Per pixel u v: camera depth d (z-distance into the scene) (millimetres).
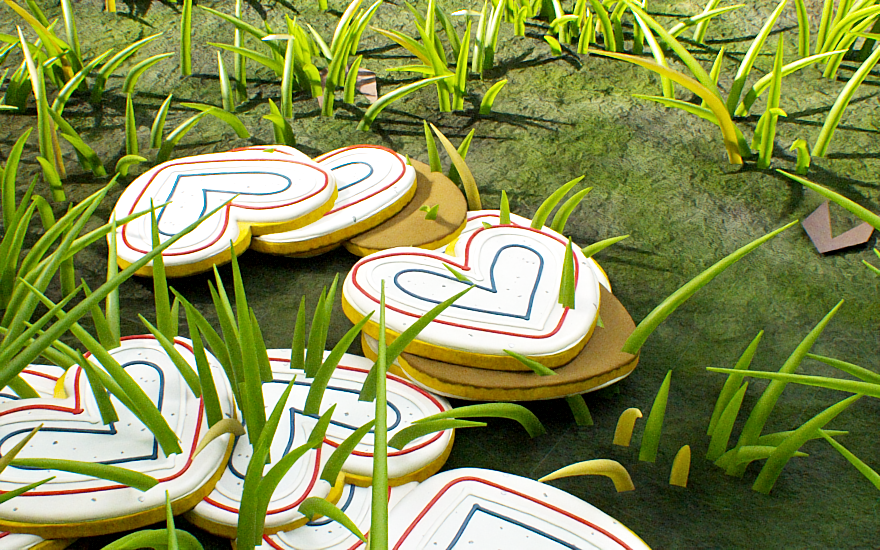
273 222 513
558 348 436
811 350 481
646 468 428
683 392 460
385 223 533
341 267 522
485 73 669
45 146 568
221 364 418
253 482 368
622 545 389
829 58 688
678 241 541
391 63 676
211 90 647
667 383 422
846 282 517
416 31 709
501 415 421
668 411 452
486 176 583
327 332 487
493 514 395
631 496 417
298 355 447
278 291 508
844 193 574
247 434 421
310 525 396
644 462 430
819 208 561
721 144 609
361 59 679
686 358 476
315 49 681
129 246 502
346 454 395
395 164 558
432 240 520
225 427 399
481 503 399
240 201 524
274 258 527
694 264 527
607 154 600
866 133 620
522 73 669
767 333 489
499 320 445
